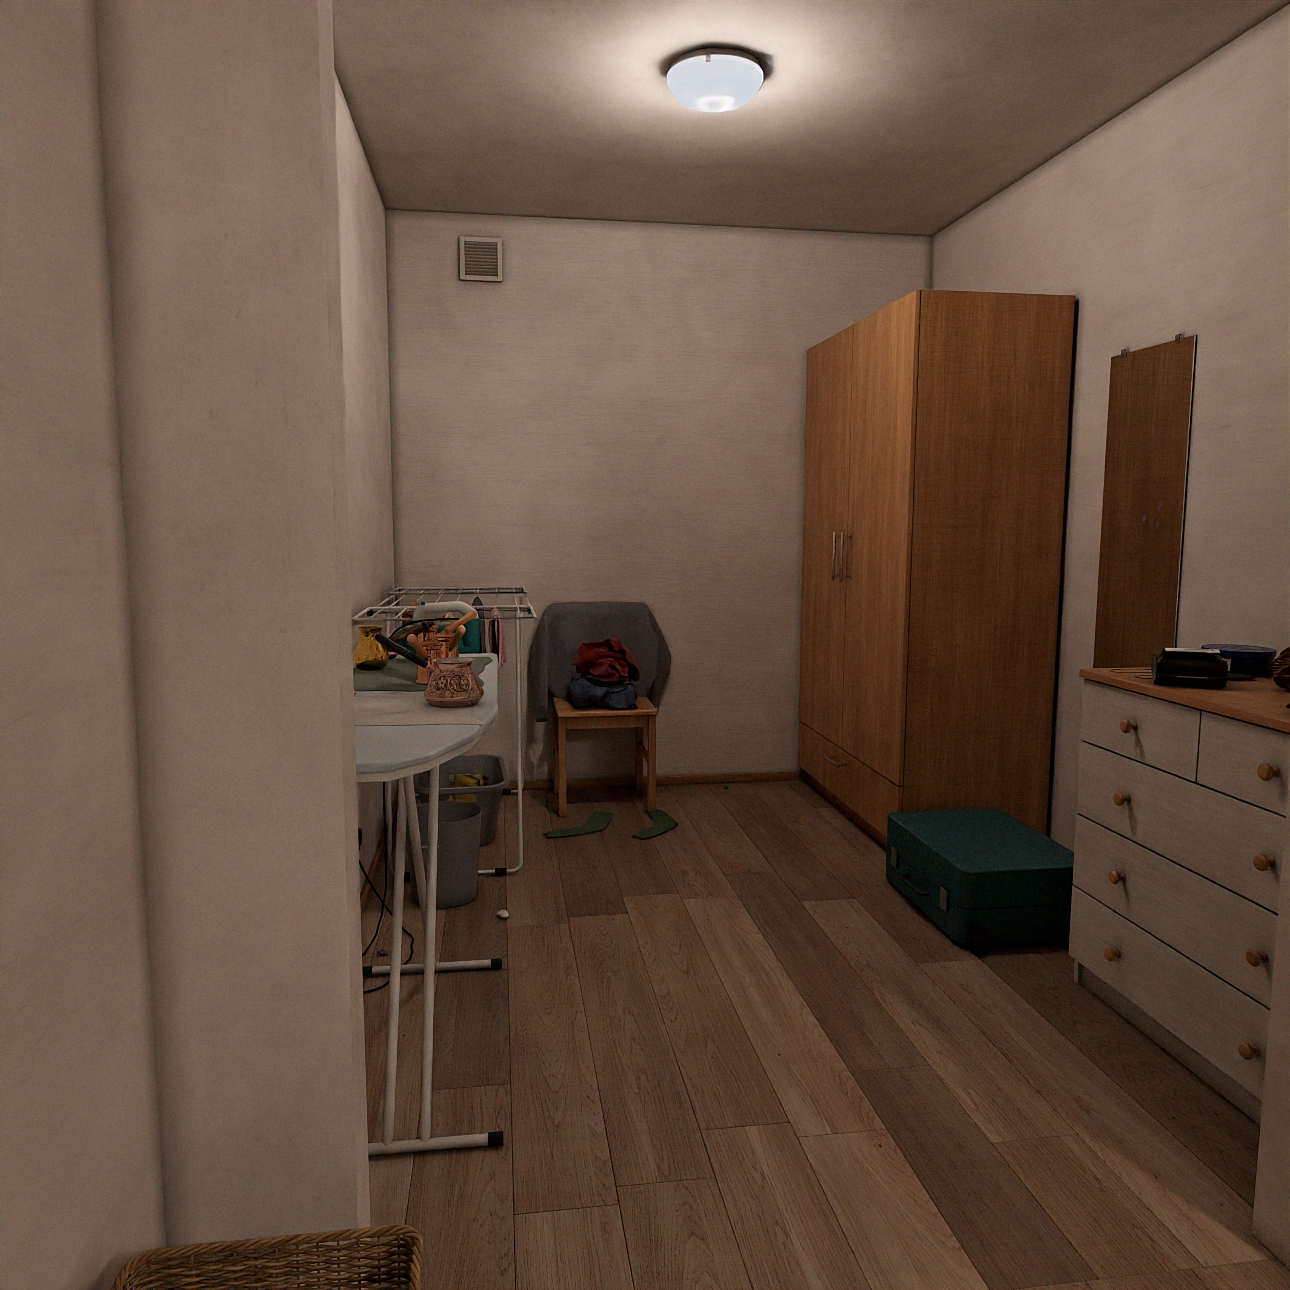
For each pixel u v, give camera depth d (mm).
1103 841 2533
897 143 3467
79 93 1109
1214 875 2140
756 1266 1667
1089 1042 2390
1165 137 2995
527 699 4570
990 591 3521
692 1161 1940
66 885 1049
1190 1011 2220
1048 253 3636
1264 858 1964
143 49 1168
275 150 1202
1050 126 3312
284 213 1211
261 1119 1340
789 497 4641
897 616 3544
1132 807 2415
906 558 3462
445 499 4409
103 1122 1137
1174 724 2260
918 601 3485
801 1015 2514
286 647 1272
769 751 4774
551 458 4457
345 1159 1364
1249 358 2674
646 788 4641
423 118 3269
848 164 3672
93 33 1151
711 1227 1758
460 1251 1698
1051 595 3557
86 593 1110
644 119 3269
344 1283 1158
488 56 2830
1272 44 2581
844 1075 2243
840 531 4122
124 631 1221
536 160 3646
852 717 4011
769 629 4702
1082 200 3422
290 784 1293
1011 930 2908
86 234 1123
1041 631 3568
